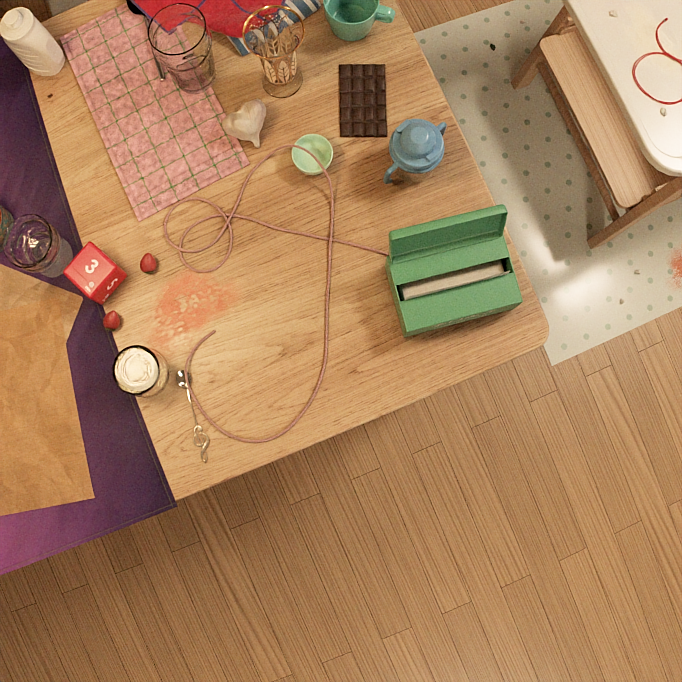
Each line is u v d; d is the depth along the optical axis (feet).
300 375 3.577
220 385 3.571
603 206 6.028
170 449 3.537
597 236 5.806
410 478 5.791
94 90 3.726
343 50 3.762
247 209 3.666
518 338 3.598
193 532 5.740
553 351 5.894
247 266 3.634
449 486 5.784
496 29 6.204
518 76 5.978
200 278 3.628
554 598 5.683
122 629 5.648
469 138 6.087
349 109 3.711
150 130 3.699
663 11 3.748
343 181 3.682
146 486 3.514
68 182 3.683
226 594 5.686
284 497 5.773
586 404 5.854
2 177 3.685
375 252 3.643
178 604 5.675
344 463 5.803
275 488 5.780
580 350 5.895
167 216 3.650
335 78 3.744
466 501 5.771
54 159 3.695
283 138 3.707
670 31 3.735
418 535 5.742
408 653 5.637
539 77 6.154
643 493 5.774
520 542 5.734
